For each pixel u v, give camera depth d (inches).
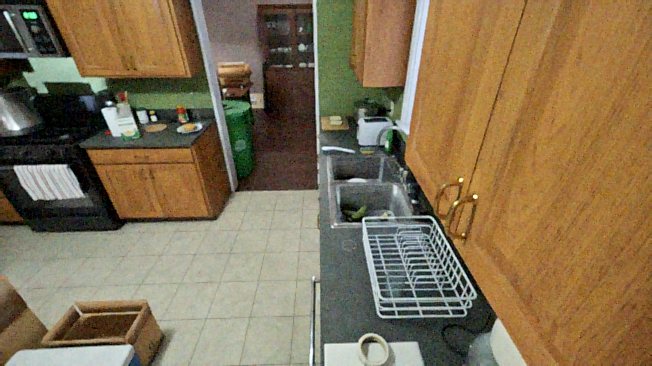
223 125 118.43
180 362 68.03
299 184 136.53
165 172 98.62
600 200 11.75
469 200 20.69
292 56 215.57
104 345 59.58
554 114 13.89
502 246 18.00
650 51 10.01
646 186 10.16
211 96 109.10
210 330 74.56
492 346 25.79
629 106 10.65
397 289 41.55
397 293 42.04
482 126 19.84
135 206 105.57
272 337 72.69
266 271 90.98
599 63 11.72
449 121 24.94
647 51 10.09
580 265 12.71
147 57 89.81
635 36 10.46
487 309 39.78
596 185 11.90
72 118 107.40
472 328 37.45
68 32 86.08
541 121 14.69
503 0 17.52
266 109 236.87
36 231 109.64
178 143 91.88
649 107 10.04
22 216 103.01
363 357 33.52
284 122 213.74
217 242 102.76
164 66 91.27
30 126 94.41
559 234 13.74
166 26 85.50
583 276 12.58
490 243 19.45
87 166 95.05
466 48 21.95
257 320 76.69
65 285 87.84
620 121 10.95
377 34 72.92
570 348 13.49
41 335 64.38
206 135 105.17
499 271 18.67
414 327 37.58
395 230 54.03
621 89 10.91
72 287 87.15
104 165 96.61
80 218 102.33
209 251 98.96
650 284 10.13
